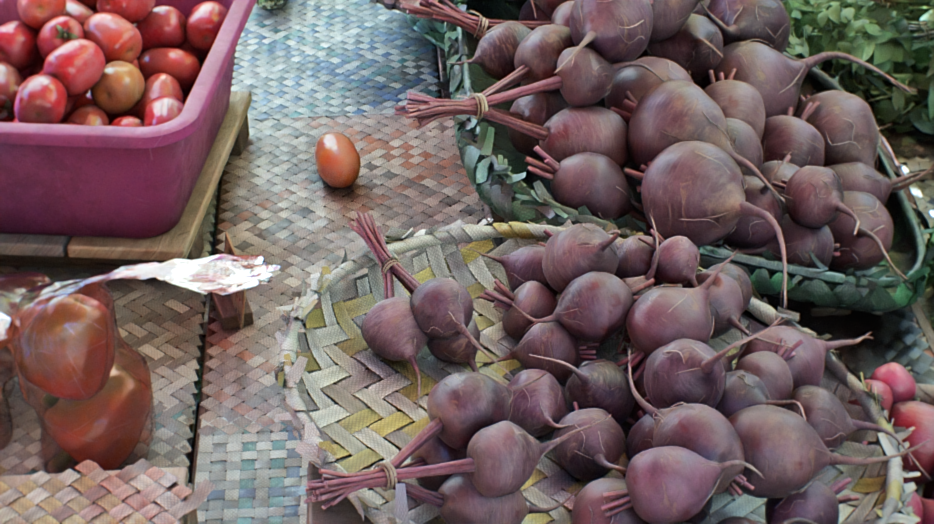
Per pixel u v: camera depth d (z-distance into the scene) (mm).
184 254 1821
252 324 1785
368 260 1501
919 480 1528
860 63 1927
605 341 1508
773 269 1669
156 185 1792
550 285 1492
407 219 1945
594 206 1648
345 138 1999
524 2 2067
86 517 1438
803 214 1678
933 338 1758
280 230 1930
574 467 1352
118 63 1896
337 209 1964
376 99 2217
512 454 1226
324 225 1939
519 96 1710
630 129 1694
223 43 1886
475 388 1271
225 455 1617
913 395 1562
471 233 1562
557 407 1383
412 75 2269
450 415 1266
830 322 1770
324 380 1410
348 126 2119
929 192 2132
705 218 1599
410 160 2051
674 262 1474
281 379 1335
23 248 1834
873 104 2223
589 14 1706
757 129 1813
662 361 1348
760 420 1314
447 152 2064
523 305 1483
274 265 1874
